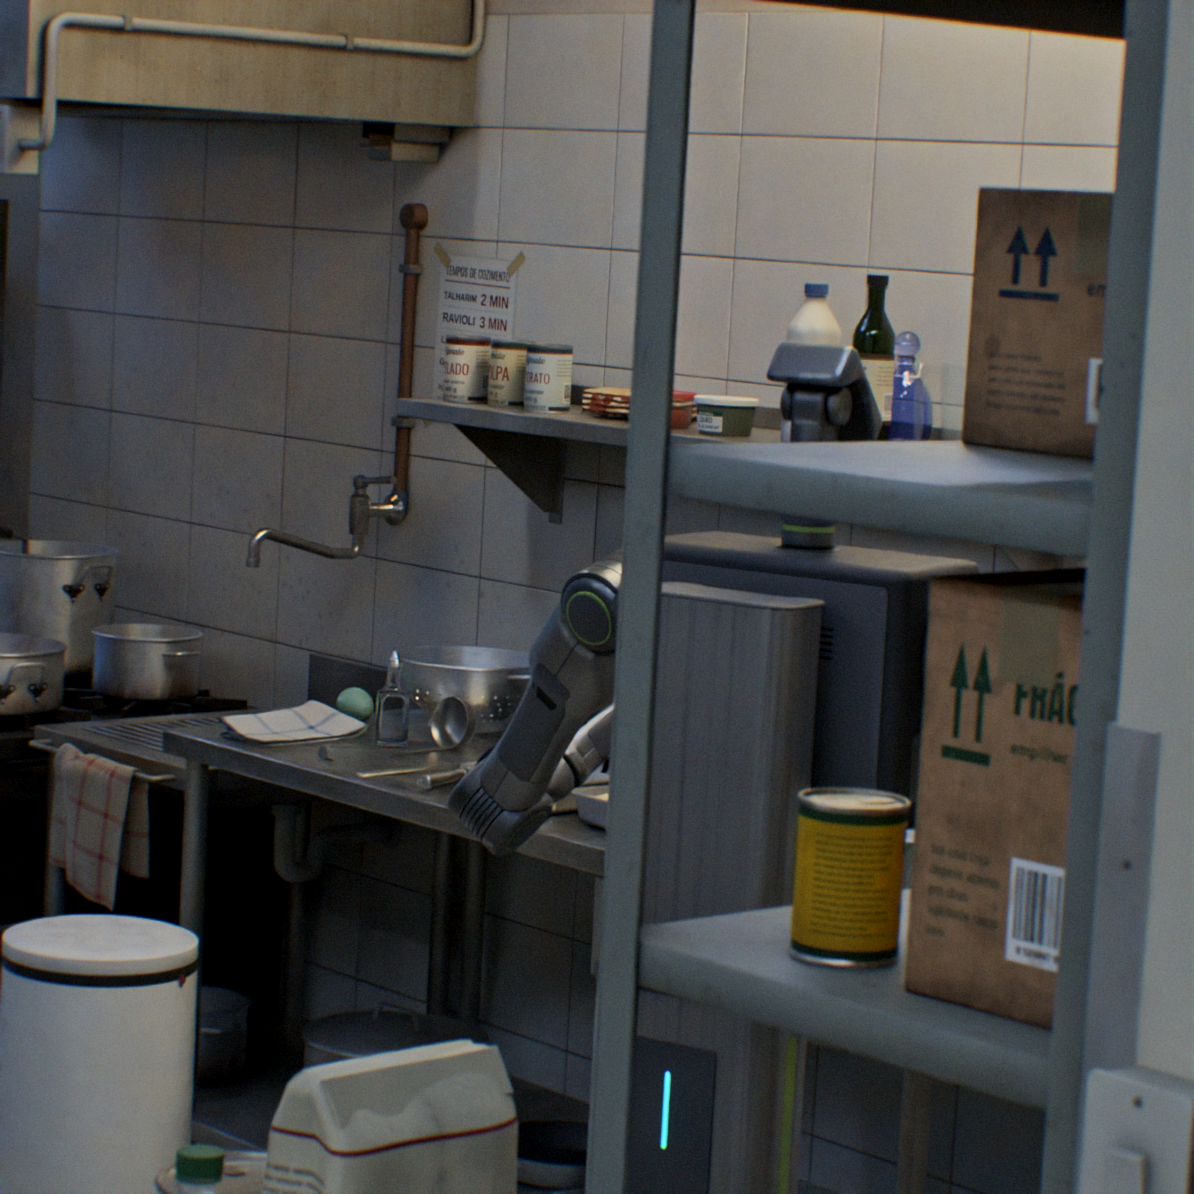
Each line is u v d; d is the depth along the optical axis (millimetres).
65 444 6936
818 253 5274
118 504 6794
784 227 5328
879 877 2230
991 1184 5071
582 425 5281
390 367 6105
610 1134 2312
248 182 6416
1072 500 2004
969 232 5033
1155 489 1894
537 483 5729
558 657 3983
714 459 2215
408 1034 5451
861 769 3642
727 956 2250
